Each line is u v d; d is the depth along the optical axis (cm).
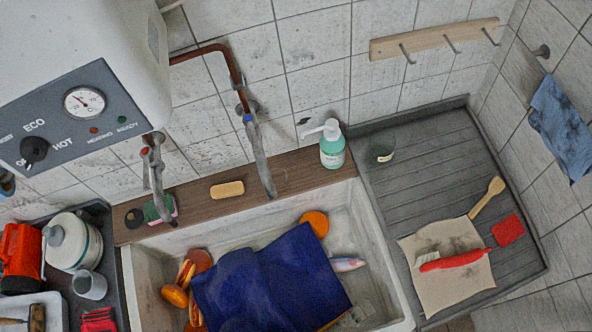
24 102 33.5
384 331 83.1
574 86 64.1
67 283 94.9
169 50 63.3
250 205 100.3
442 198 96.2
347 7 66.0
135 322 89.8
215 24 61.5
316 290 107.2
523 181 95.5
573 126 61.1
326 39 72.3
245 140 96.4
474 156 100.8
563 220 79.4
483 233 90.2
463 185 97.1
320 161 104.1
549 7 63.1
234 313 109.5
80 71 33.4
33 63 30.3
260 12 62.0
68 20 28.1
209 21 60.5
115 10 31.7
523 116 87.4
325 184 101.1
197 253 117.6
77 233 89.0
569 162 65.1
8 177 64.3
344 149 95.9
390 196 98.3
